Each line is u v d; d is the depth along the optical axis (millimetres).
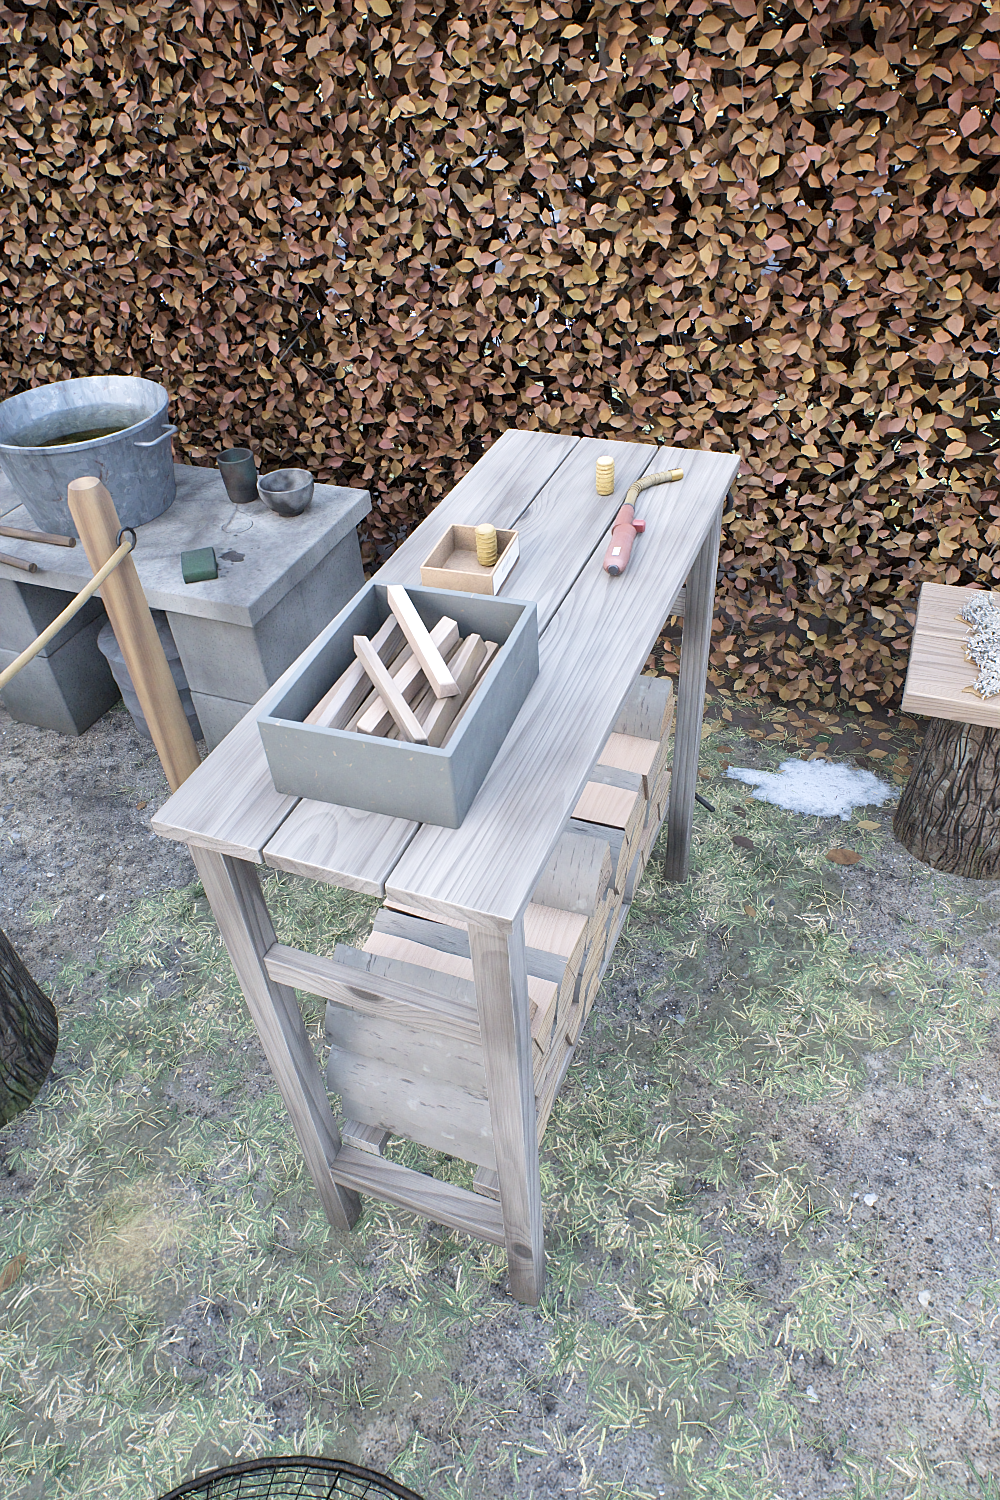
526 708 1039
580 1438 1297
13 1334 1428
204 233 2259
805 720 2358
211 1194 1568
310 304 2301
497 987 936
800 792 2171
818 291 1895
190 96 2125
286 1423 1327
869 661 2523
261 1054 1754
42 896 2064
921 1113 1609
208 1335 1413
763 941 1883
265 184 2102
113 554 1481
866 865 2012
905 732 2300
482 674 1017
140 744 2424
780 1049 1709
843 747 2283
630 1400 1326
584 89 1756
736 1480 1254
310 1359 1383
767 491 2339
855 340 2033
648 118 1758
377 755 879
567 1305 1419
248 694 2114
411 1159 1594
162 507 2200
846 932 1889
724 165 1747
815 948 1864
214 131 2069
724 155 1740
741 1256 1457
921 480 1972
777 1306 1404
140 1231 1530
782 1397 1320
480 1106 1255
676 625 2688
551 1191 1544
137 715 2372
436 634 1023
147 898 2045
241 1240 1511
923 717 2345
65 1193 1581
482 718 918
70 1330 1428
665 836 2095
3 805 2283
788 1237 1474
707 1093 1654
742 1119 1617
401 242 2288
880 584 2138
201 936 1955
